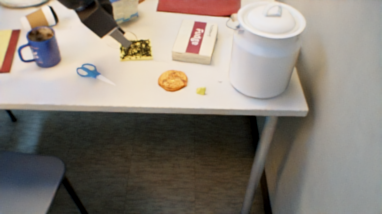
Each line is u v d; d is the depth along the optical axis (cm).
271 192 149.2
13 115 187.3
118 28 108.2
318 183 98.9
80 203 134.1
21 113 193.6
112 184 165.2
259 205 160.6
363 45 76.1
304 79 112.4
